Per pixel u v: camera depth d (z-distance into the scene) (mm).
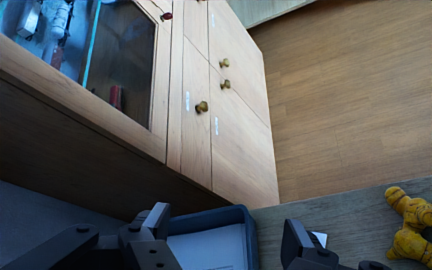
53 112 631
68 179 889
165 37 1000
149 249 118
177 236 699
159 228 159
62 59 811
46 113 633
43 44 1097
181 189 972
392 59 1584
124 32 1167
